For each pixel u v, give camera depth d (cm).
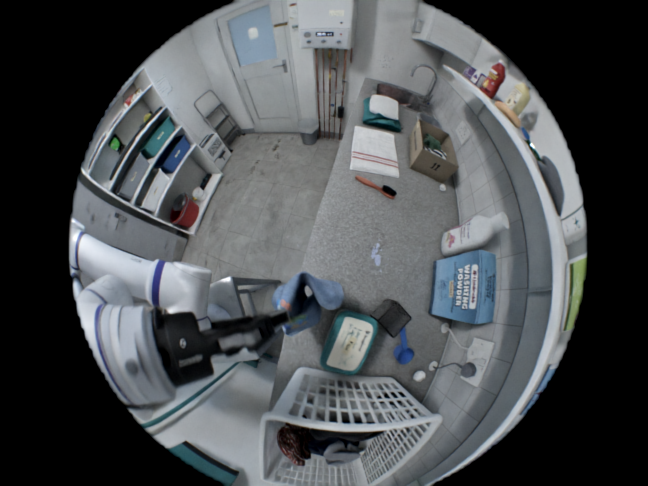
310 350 41.3
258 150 173.9
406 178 56.2
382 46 51.1
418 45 37.1
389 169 56.1
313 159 167.5
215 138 131.6
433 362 38.5
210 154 135.8
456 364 29.4
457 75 18.2
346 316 33.3
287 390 25.7
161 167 78.4
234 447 17.5
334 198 53.3
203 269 40.0
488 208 35.2
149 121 39.2
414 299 44.9
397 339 41.9
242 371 79.8
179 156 90.3
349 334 32.3
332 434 20.6
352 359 30.6
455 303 32.1
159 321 6.7
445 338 40.9
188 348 7.3
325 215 51.7
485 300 24.0
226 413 36.8
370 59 67.8
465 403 17.2
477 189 41.0
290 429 22.4
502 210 28.4
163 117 55.2
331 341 31.8
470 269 29.3
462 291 30.6
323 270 47.4
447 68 21.2
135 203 67.0
